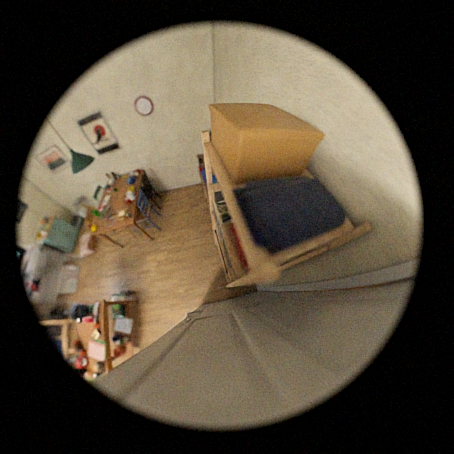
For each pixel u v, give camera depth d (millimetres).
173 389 159
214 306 1365
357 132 271
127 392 138
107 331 959
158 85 1198
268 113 397
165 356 320
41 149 1065
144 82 1106
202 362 259
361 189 323
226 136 400
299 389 107
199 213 2573
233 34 560
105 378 161
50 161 1284
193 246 2205
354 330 178
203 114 1732
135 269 1963
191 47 899
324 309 365
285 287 986
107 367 719
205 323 681
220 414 100
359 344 136
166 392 149
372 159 257
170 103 1455
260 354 242
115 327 1319
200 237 2296
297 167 459
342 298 371
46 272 1412
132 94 1175
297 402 87
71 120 1050
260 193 368
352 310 259
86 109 1053
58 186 1704
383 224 268
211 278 1930
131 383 164
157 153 2086
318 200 362
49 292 1385
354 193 353
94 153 1611
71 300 1554
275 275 242
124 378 175
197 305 1720
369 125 225
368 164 275
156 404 117
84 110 1049
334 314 294
